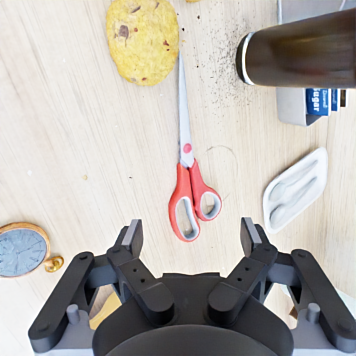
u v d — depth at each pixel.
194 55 0.272
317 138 0.458
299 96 0.332
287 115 0.362
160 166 0.286
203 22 0.268
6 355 0.246
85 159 0.238
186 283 0.135
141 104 0.254
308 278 0.134
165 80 0.261
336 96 0.336
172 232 0.323
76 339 0.115
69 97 0.216
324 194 0.527
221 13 0.277
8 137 0.199
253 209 0.407
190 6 0.255
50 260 0.240
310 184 0.471
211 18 0.272
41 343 0.107
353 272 0.547
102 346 0.105
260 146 0.375
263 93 0.348
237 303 0.112
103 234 0.269
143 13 0.205
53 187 0.228
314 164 0.462
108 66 0.227
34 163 0.215
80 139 0.230
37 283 0.244
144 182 0.280
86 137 0.233
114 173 0.258
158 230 0.310
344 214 0.509
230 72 0.305
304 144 0.439
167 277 0.140
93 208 0.255
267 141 0.381
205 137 0.311
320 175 0.486
